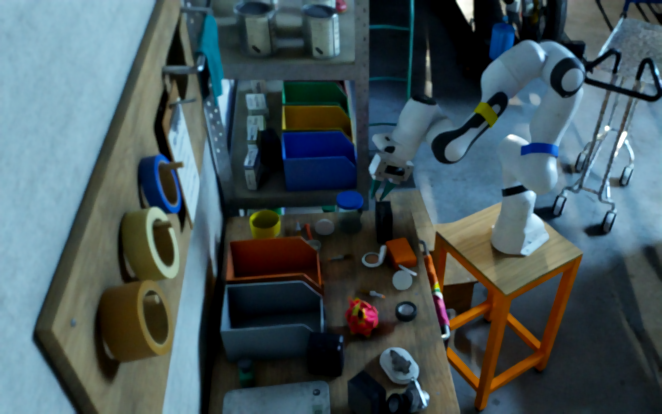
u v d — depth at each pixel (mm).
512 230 2083
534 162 1871
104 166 834
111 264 819
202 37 1278
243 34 1603
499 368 2664
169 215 1152
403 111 1682
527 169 1884
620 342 2857
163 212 1008
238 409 1388
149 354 787
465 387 2570
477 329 2813
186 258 1269
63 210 724
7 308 581
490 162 3837
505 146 1961
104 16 920
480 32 4356
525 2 3918
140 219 872
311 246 1715
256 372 1492
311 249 1722
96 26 882
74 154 768
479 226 2231
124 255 875
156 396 983
